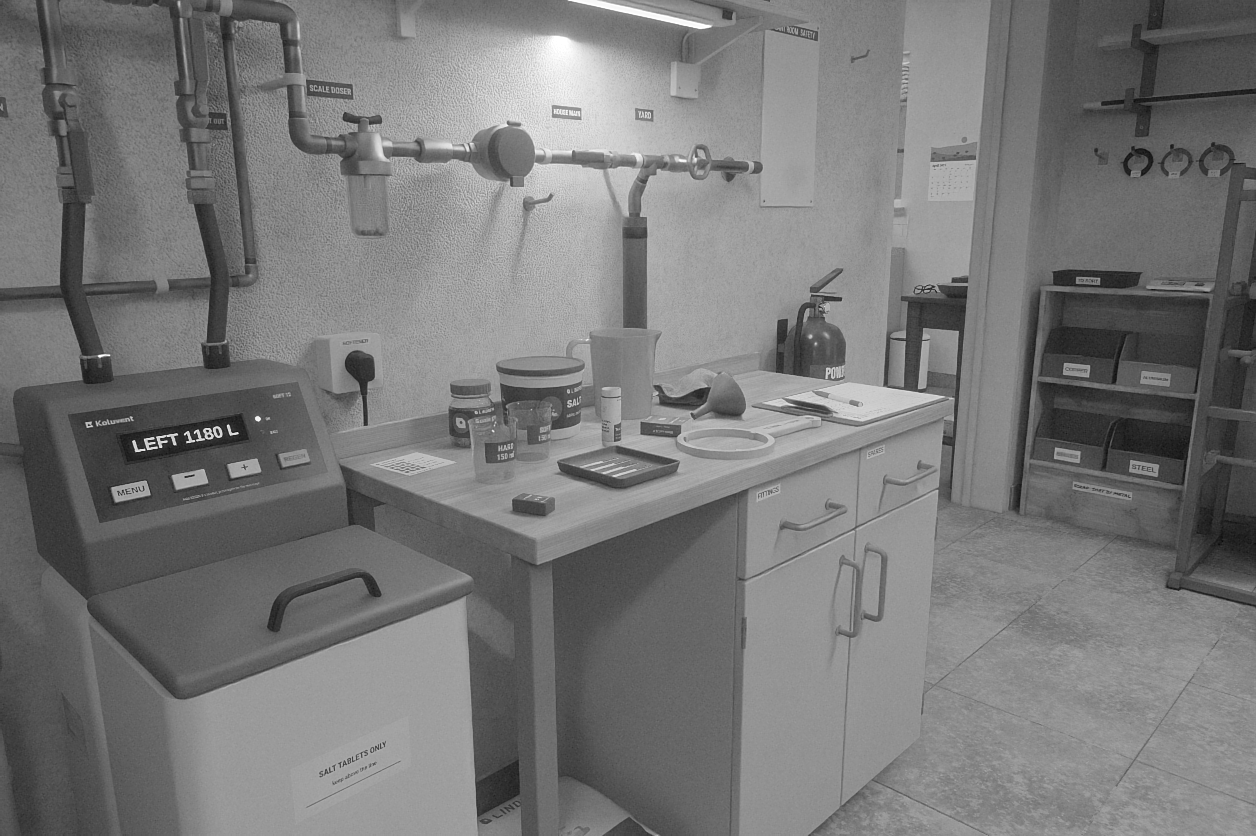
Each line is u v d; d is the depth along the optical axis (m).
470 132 1.475
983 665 2.311
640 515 1.097
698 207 1.912
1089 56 3.241
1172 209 3.139
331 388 1.322
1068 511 3.348
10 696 1.119
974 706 2.121
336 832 0.904
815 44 2.113
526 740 1.074
